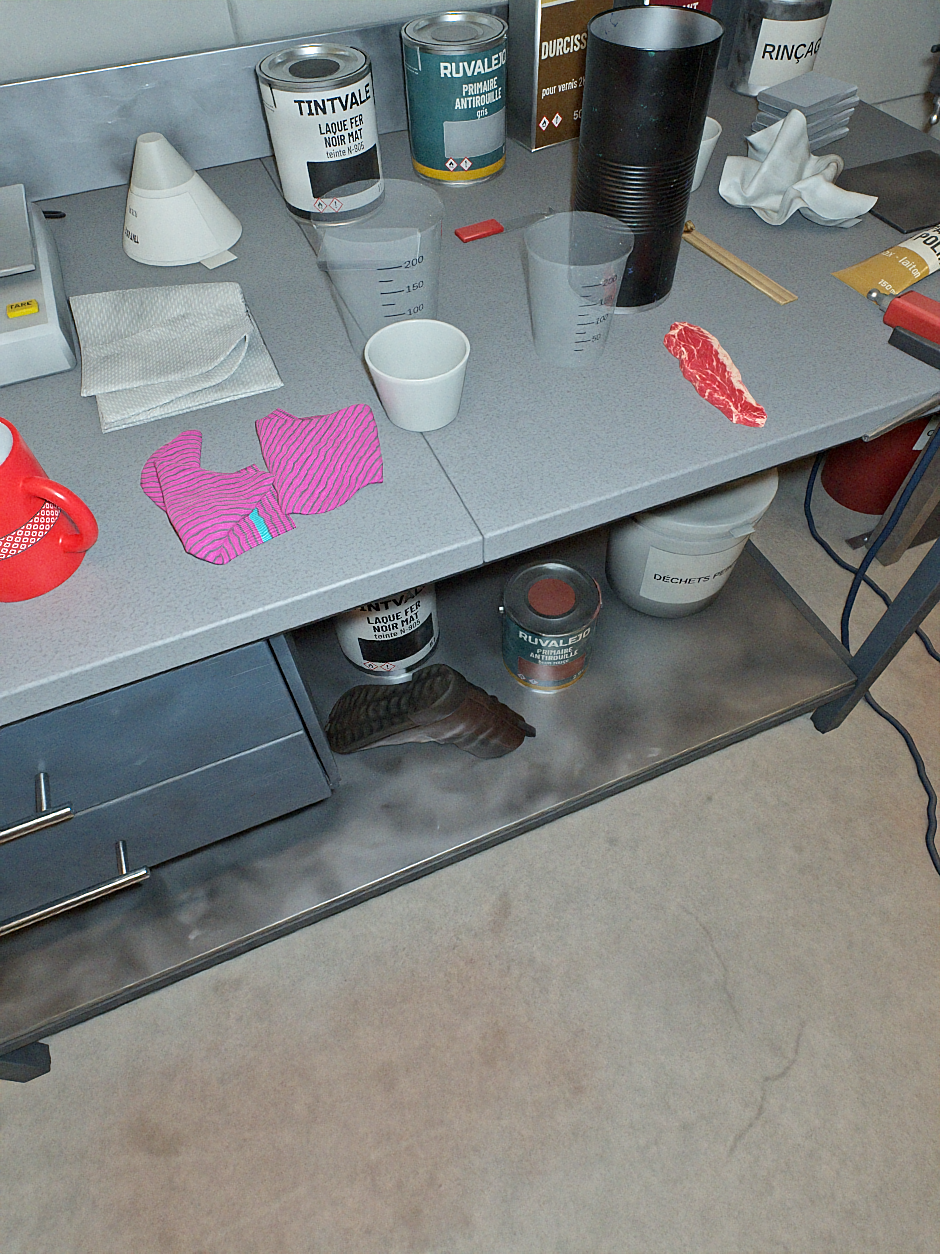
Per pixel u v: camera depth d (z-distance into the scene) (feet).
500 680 4.178
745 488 3.825
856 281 2.300
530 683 4.085
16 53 2.463
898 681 4.884
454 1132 3.485
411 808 3.742
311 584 1.633
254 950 3.979
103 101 2.599
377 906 4.101
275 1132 3.499
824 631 4.392
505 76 2.577
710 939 3.965
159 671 1.612
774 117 2.813
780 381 2.023
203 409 2.002
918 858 4.197
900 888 4.101
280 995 3.846
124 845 2.284
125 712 1.842
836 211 2.450
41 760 1.852
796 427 1.910
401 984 3.865
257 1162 3.432
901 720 4.714
